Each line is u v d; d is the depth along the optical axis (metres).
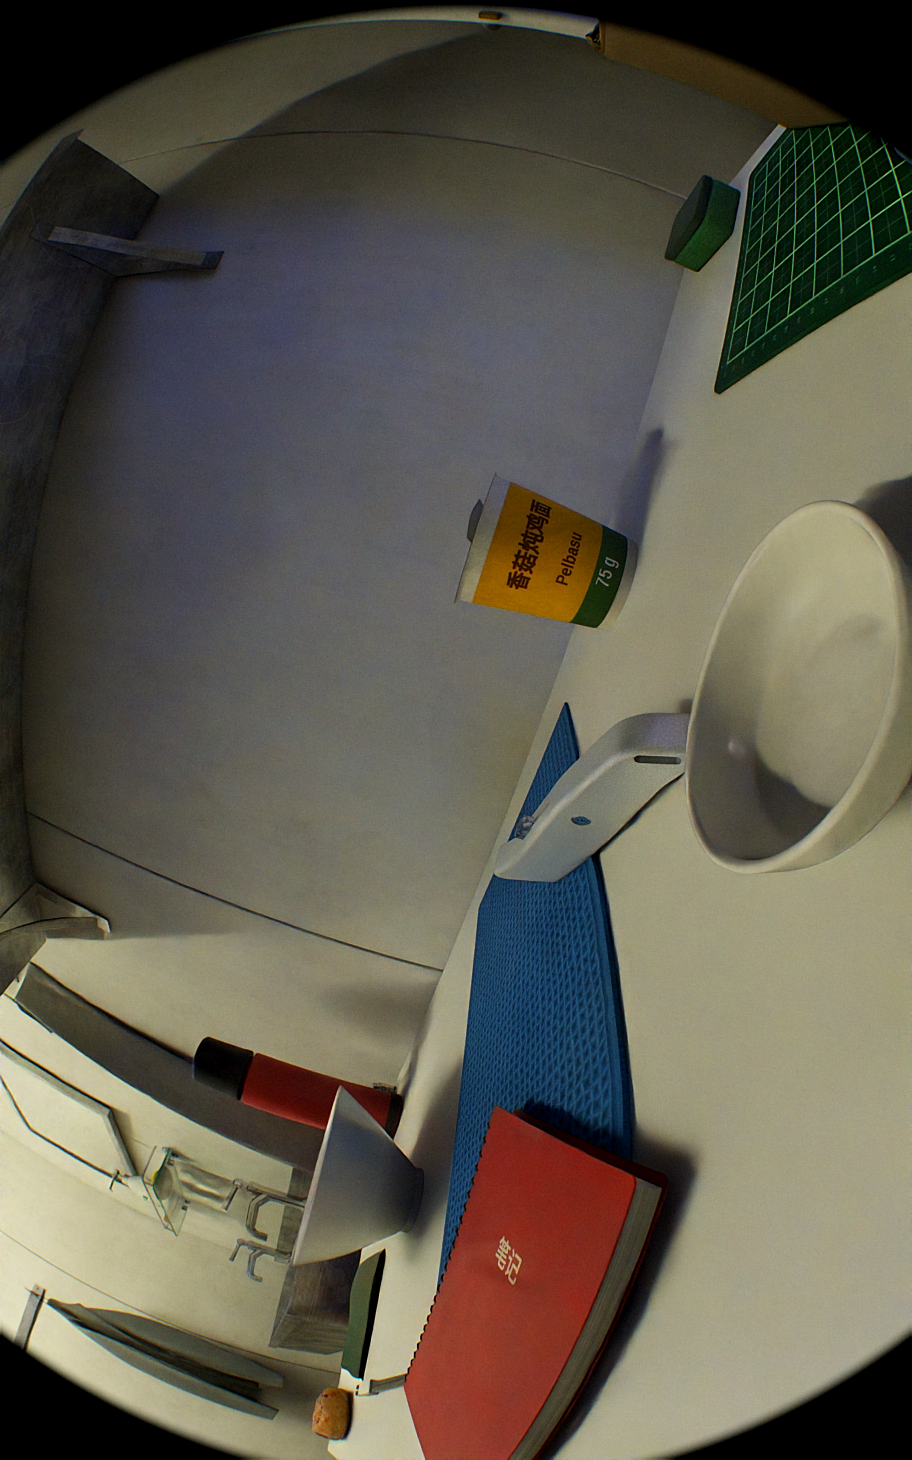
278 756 0.588
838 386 0.133
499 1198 0.183
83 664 0.563
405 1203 0.344
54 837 0.654
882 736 0.072
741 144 0.279
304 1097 0.589
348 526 0.503
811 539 0.114
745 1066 0.113
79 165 0.191
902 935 0.081
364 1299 0.343
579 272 0.395
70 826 0.644
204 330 0.427
